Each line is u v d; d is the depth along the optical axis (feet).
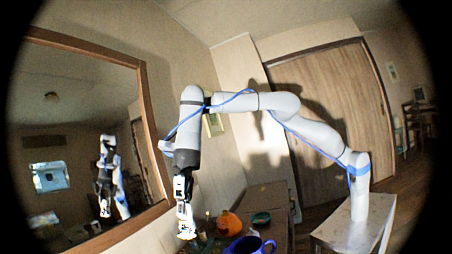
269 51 6.155
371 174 4.621
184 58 3.795
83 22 1.208
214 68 5.973
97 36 1.456
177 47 3.582
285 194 3.533
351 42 4.698
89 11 1.273
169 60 3.106
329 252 2.736
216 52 6.043
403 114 5.005
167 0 3.069
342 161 1.690
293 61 5.836
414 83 4.370
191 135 1.301
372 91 4.593
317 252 1.576
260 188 4.509
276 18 4.839
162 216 1.823
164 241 1.654
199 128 1.390
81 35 1.206
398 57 4.816
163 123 2.475
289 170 5.114
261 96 1.536
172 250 1.691
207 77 4.965
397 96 5.170
